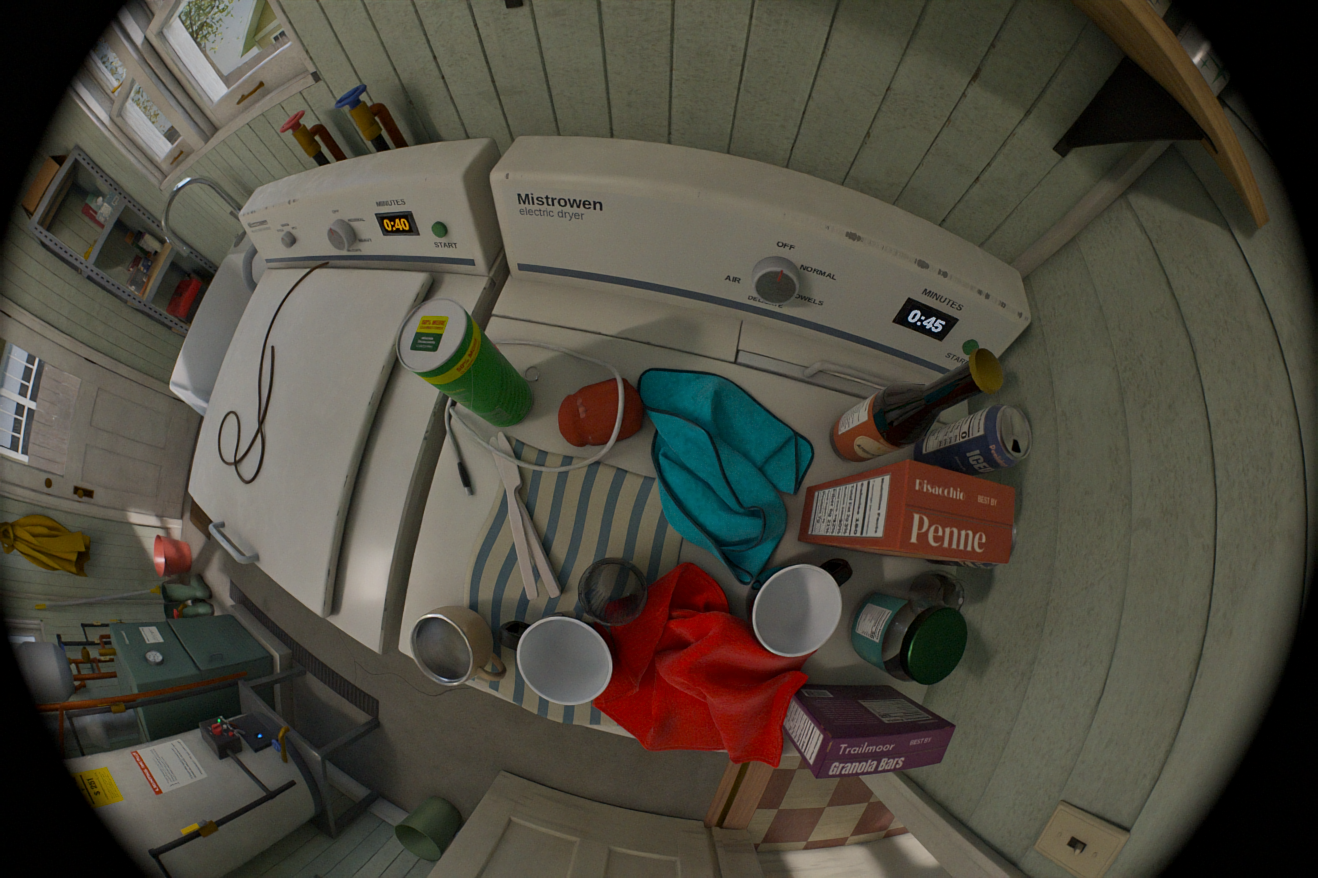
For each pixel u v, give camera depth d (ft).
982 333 1.137
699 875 2.144
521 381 1.291
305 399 1.346
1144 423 0.554
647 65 1.036
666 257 1.316
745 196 1.063
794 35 0.774
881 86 0.841
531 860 2.002
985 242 1.274
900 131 0.987
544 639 1.155
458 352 0.848
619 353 1.457
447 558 1.264
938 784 0.905
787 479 1.298
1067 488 0.914
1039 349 1.177
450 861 1.586
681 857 2.437
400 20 0.728
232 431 1.310
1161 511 0.430
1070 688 0.568
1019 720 0.716
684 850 2.566
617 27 0.876
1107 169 0.508
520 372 1.442
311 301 1.489
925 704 1.305
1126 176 0.430
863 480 0.910
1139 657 0.335
